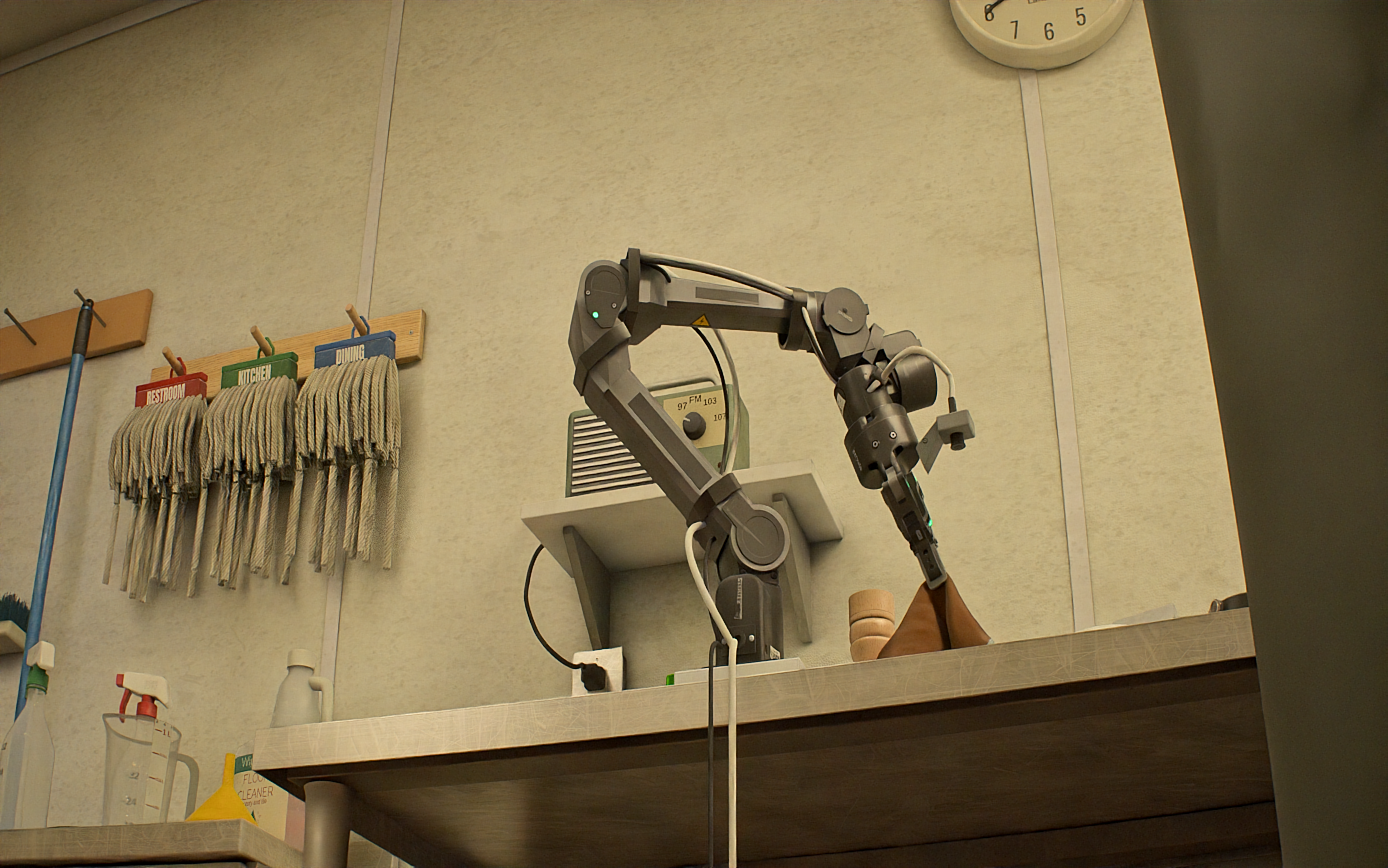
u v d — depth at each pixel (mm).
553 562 2391
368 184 2824
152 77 3165
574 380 1636
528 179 2698
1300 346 391
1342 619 364
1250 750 1637
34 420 2901
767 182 2527
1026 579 2131
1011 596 2129
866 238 2425
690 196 2568
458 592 2427
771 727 1457
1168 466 2122
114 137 3135
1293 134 405
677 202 2572
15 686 2666
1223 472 2092
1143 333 2209
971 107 2453
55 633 2679
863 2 2605
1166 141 2314
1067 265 2291
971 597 2148
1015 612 2119
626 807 1799
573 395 2495
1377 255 375
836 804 1784
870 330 1702
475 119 2795
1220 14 437
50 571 2739
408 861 1889
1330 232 389
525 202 2680
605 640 2292
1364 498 365
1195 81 442
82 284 2997
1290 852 369
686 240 2537
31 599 2730
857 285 2398
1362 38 390
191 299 2870
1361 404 371
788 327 1694
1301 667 373
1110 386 2196
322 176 2873
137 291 2903
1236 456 410
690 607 2286
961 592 2156
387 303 2699
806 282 2431
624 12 2774
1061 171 2355
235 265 2863
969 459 2228
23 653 2689
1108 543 2111
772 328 1695
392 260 2733
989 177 2393
